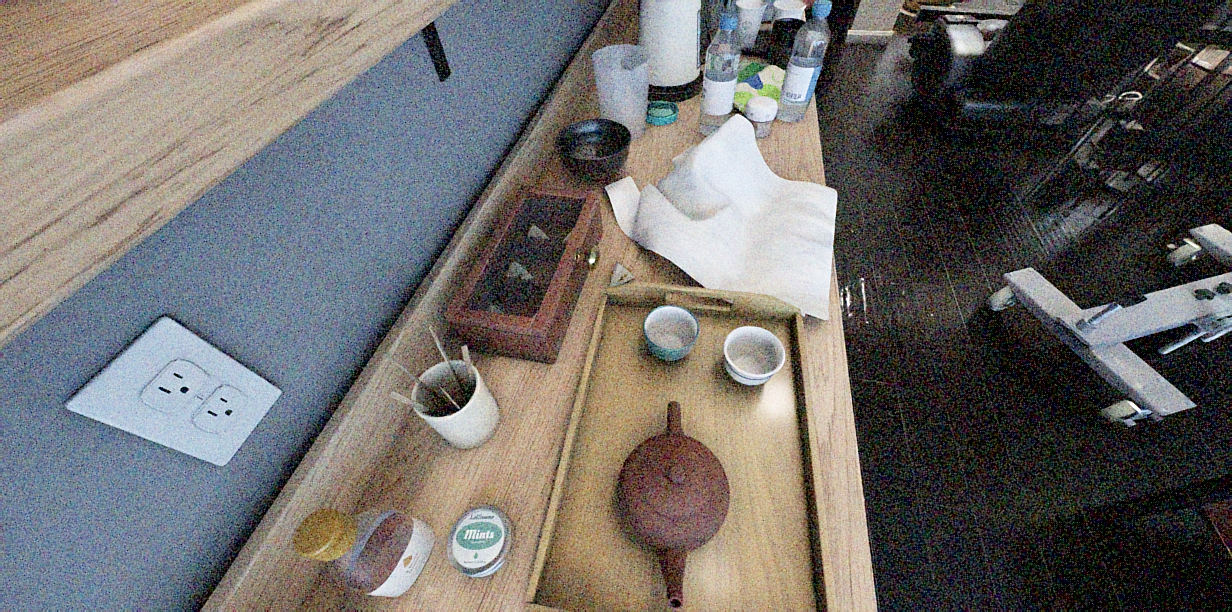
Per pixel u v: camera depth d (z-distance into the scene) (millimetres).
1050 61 1989
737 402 491
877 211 2046
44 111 83
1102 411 1346
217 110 111
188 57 103
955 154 2306
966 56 2234
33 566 239
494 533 403
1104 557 1142
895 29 3383
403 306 514
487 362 548
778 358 477
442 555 413
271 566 353
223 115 112
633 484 375
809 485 423
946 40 2303
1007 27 2027
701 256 585
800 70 793
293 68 128
